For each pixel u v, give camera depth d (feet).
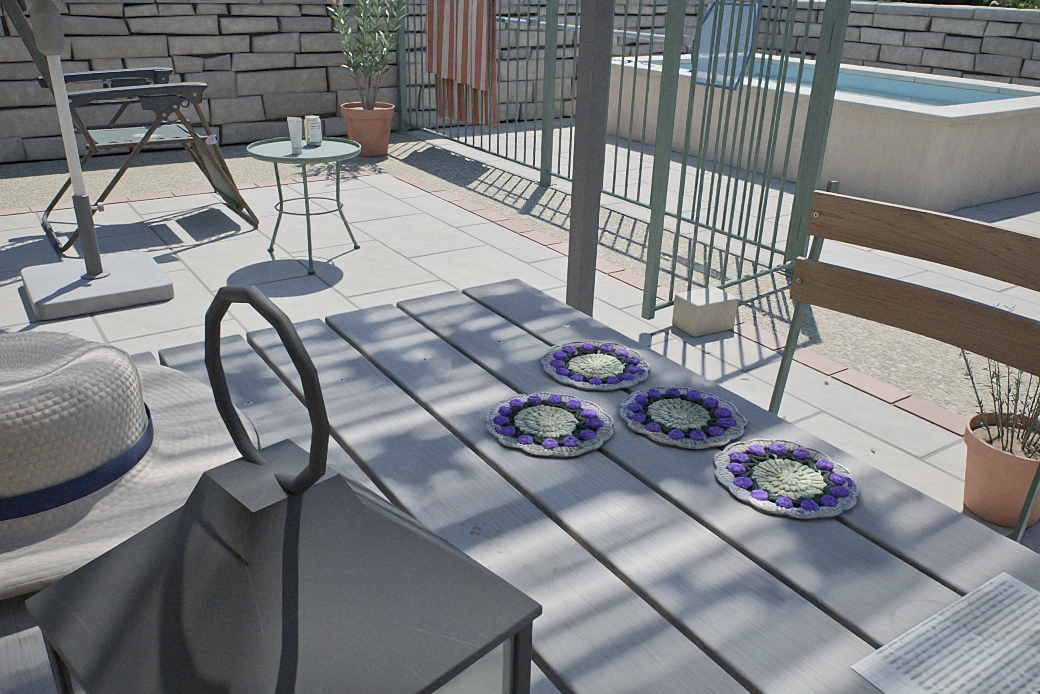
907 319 3.930
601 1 6.916
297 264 11.403
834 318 10.167
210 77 17.758
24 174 15.597
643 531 2.173
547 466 2.443
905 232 3.881
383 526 0.925
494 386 2.899
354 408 2.729
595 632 1.838
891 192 15.000
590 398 2.838
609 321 9.864
